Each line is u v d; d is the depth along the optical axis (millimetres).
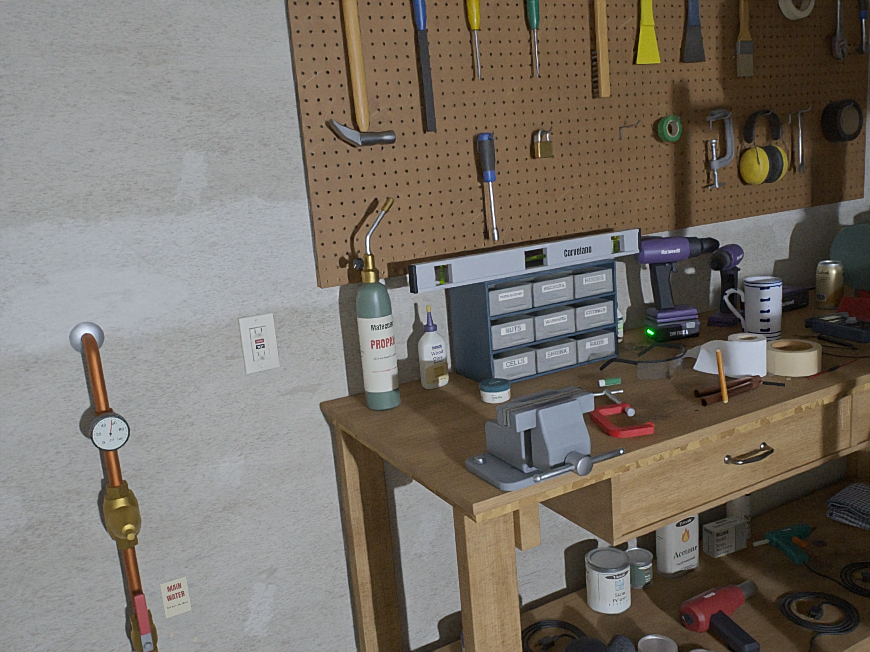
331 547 1752
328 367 1683
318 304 1651
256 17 1503
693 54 1975
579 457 1131
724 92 2076
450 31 1672
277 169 1566
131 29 1403
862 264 2058
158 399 1523
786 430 1540
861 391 1581
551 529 2052
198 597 1622
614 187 1948
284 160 1570
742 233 2226
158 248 1481
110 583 1532
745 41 2046
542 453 1153
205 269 1529
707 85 2044
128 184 1440
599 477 1276
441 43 1667
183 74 1456
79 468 1473
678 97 2003
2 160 1339
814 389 1504
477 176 1757
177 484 1566
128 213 1447
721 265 1945
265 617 1701
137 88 1423
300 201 1599
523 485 1183
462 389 1687
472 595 1246
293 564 1714
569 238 1763
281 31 1529
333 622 1783
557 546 2071
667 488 1405
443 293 1791
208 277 1534
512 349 1684
